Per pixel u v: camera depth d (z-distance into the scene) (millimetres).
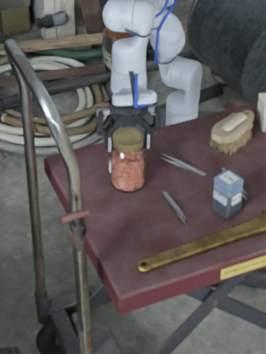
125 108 1575
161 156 1782
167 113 2207
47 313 1947
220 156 1775
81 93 3042
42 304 1925
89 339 1535
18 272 2309
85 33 3570
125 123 1617
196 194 1666
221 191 1576
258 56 2711
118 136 1648
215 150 1795
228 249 1525
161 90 3126
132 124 1620
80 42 3281
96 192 1683
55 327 1918
